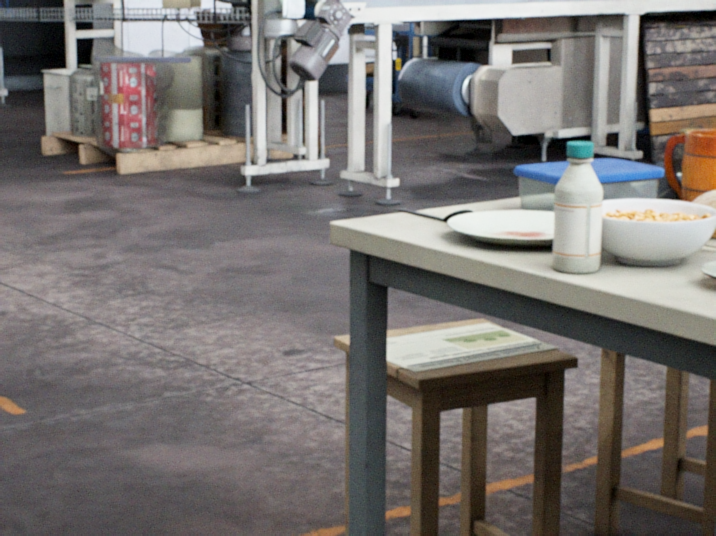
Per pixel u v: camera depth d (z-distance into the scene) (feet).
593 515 10.527
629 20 24.916
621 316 5.904
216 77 27.485
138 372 13.871
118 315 15.913
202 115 27.601
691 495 10.908
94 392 13.267
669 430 10.595
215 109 27.592
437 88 25.162
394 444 11.961
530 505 10.705
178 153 25.609
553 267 6.287
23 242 19.589
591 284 6.044
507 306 6.523
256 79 23.193
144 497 10.822
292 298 16.680
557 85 25.262
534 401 13.070
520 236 6.878
